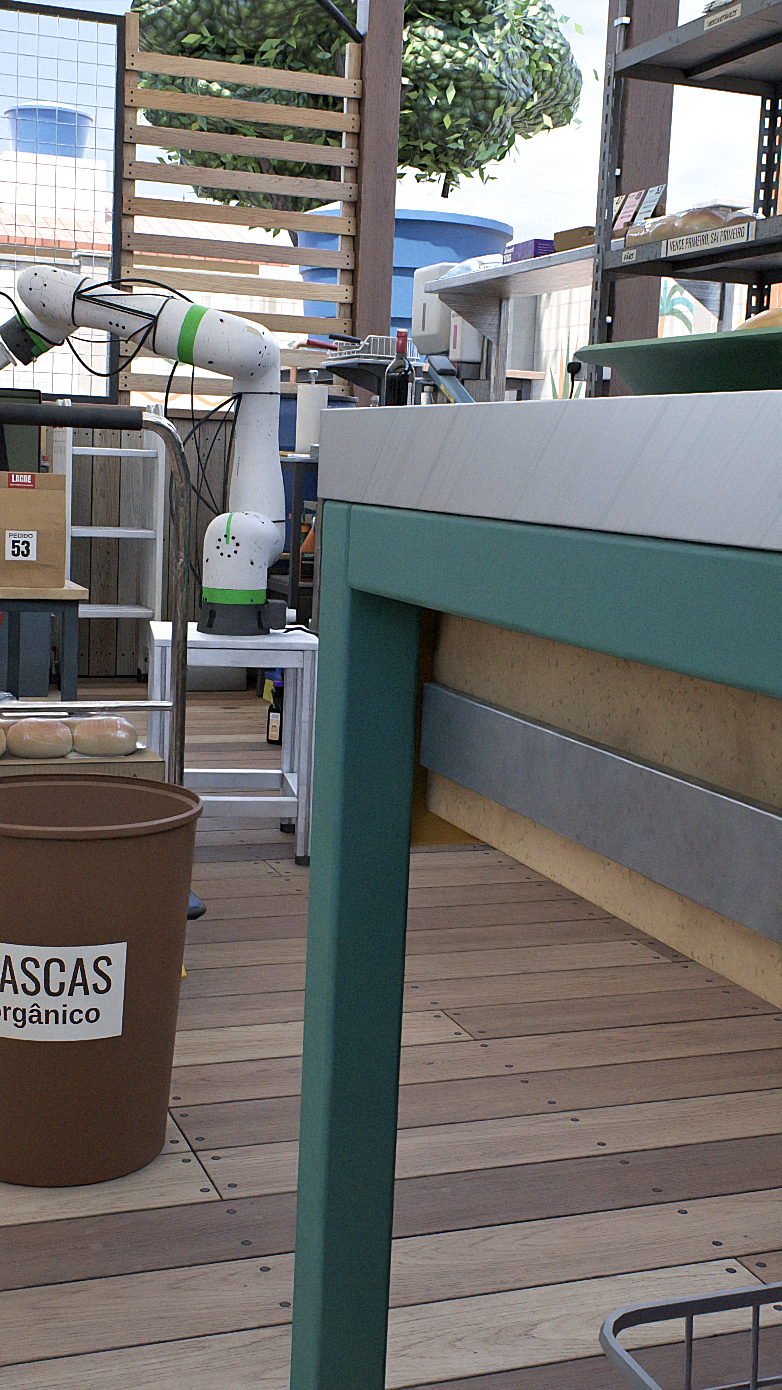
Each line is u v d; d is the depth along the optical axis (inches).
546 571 16.91
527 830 20.94
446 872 136.15
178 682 98.81
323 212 296.71
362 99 244.40
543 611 16.98
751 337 18.39
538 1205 75.50
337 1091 23.80
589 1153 81.48
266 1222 72.64
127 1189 75.24
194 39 509.12
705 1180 78.97
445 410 19.35
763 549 13.30
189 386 242.01
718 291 147.73
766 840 15.37
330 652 23.32
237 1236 71.22
